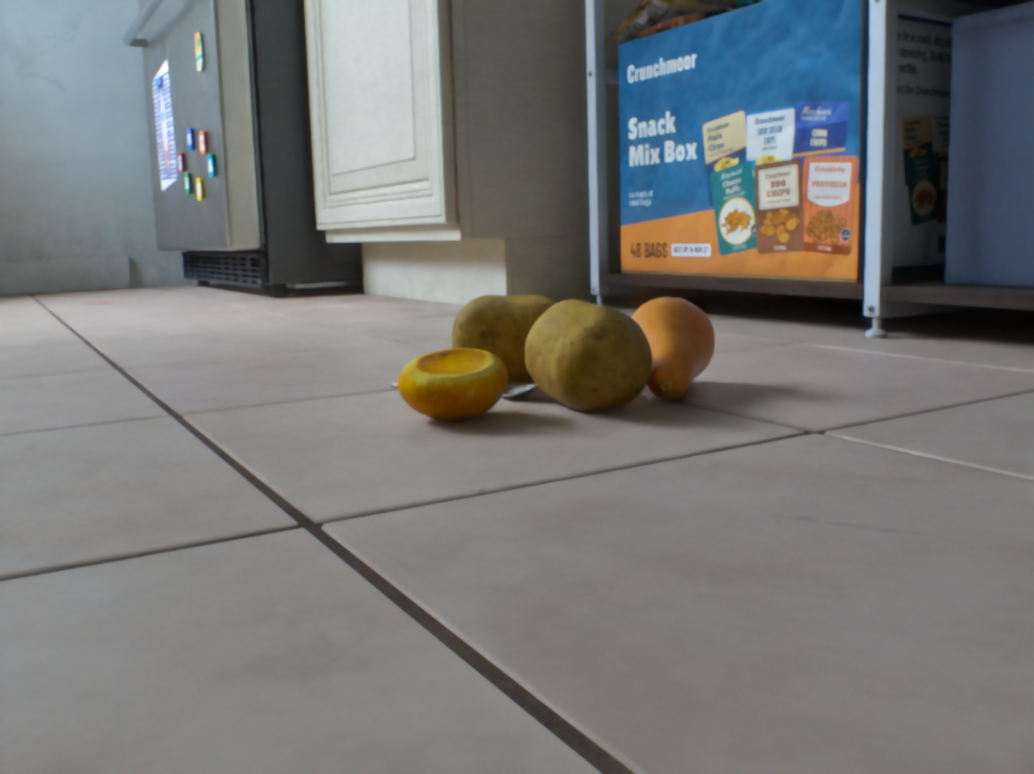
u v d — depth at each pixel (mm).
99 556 365
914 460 476
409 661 268
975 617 285
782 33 1068
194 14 1897
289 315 1489
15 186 2427
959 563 331
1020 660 255
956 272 953
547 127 1451
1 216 2420
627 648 273
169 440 576
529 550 360
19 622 301
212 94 1827
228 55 1793
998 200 900
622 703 241
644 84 1293
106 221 2552
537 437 556
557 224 1482
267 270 1902
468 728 231
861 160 998
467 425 596
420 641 282
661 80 1261
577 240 1505
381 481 467
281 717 238
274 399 713
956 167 938
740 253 1168
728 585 319
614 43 1492
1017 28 863
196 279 2438
